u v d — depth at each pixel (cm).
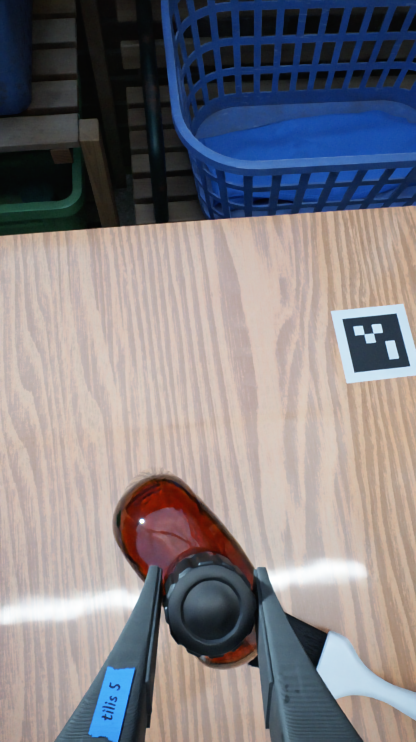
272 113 106.7
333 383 55.6
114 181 147.6
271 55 103.7
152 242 60.0
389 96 108.0
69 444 52.3
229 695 45.9
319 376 55.8
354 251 60.8
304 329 57.4
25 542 49.2
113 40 115.3
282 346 56.7
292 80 102.6
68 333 56.1
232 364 55.8
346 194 81.2
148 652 16.0
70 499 50.6
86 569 48.7
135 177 102.2
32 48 89.2
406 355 56.9
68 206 99.8
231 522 50.6
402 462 53.2
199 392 54.6
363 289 59.3
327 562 49.8
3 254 58.7
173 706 45.4
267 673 15.5
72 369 54.8
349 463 53.0
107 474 51.5
